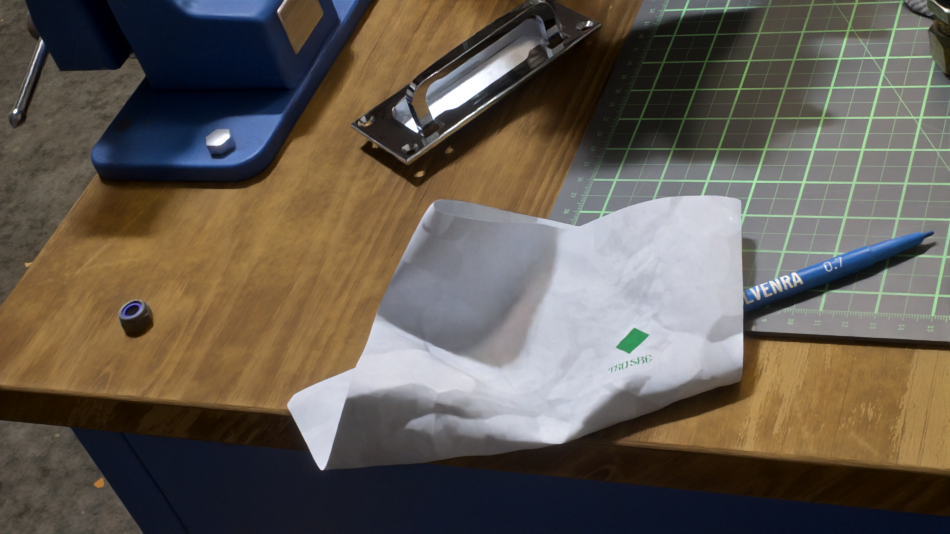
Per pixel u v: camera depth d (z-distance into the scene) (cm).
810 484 69.0
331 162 93.7
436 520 87.6
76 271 93.0
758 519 77.3
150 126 99.6
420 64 98.6
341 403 77.9
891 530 74.4
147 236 93.5
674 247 75.5
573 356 74.8
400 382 72.6
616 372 72.3
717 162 83.1
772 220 78.7
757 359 72.8
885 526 74.3
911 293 72.5
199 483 93.7
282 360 82.1
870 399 69.3
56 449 219.6
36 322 90.5
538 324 76.5
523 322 77.1
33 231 260.2
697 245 75.2
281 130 95.9
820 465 67.8
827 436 68.5
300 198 91.9
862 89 84.0
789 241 77.3
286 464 88.7
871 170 79.3
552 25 93.1
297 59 98.2
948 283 72.3
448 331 77.6
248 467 90.4
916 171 78.3
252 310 85.8
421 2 103.8
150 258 91.9
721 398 71.7
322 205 90.8
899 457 66.6
